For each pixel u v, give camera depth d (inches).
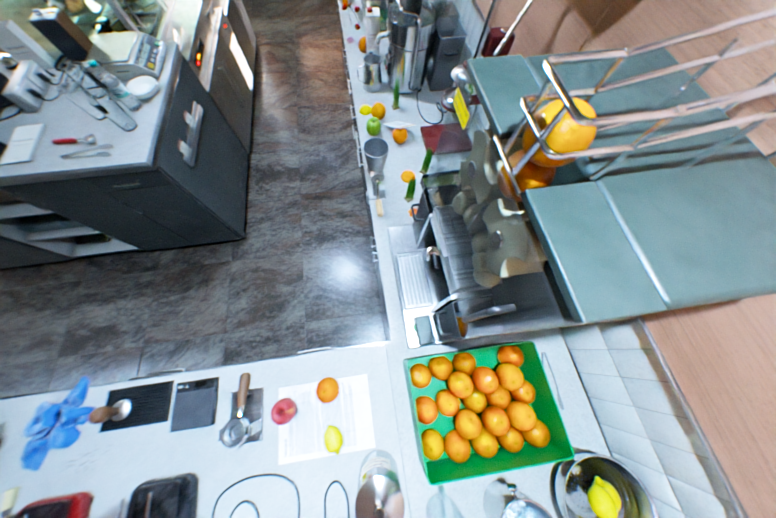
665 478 23.59
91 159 44.60
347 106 105.93
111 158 44.72
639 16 20.43
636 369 24.74
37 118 48.24
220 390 31.15
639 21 20.48
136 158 44.76
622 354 25.94
